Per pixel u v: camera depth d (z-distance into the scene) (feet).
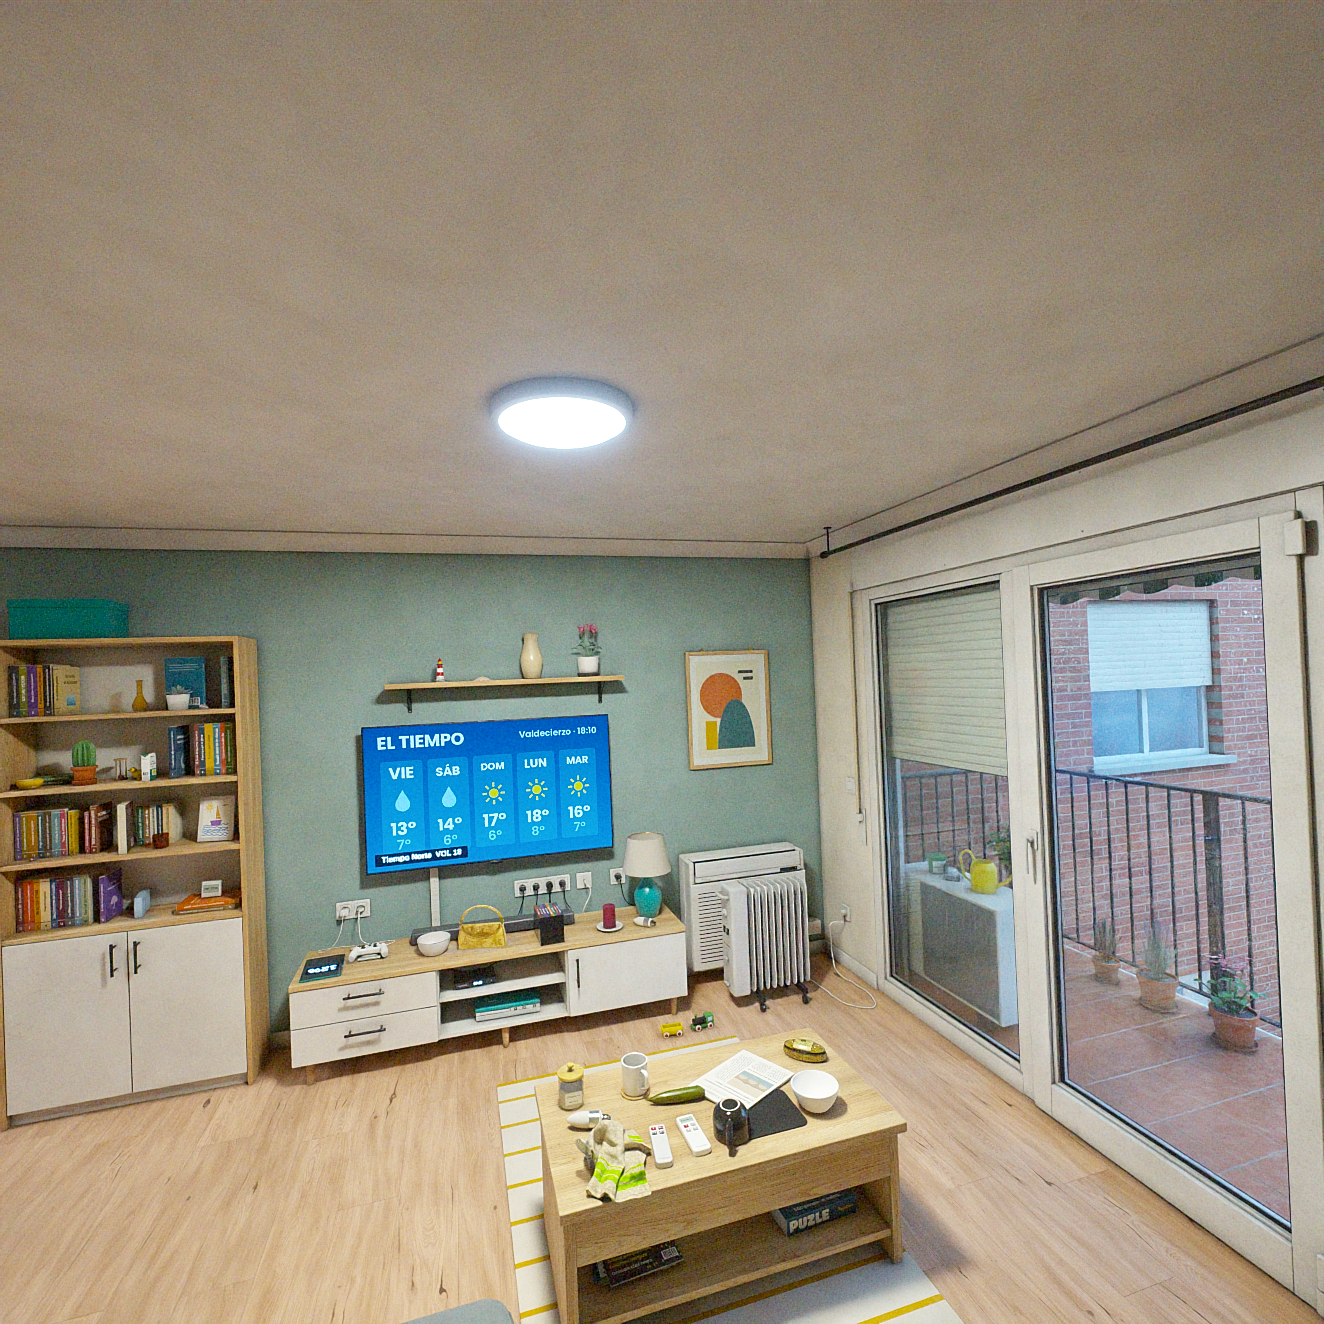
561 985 11.066
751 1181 5.908
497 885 11.613
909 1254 6.429
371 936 11.022
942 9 2.559
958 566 9.476
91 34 2.527
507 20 2.536
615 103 2.921
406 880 11.192
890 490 9.537
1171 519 6.708
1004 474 8.550
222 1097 9.343
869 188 3.501
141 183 3.273
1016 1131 8.053
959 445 7.685
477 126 3.014
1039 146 3.260
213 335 4.692
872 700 11.607
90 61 2.634
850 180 3.438
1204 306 4.821
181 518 9.559
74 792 9.845
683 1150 5.999
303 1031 9.395
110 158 3.113
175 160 3.140
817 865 13.401
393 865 10.835
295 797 10.737
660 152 3.205
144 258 3.836
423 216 3.580
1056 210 3.729
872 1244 6.535
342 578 10.995
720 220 3.704
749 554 13.060
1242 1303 5.817
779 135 3.131
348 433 6.601
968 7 2.555
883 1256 6.397
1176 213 3.794
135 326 4.539
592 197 3.488
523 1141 8.187
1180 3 2.571
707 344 5.095
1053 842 8.217
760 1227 6.405
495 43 2.625
